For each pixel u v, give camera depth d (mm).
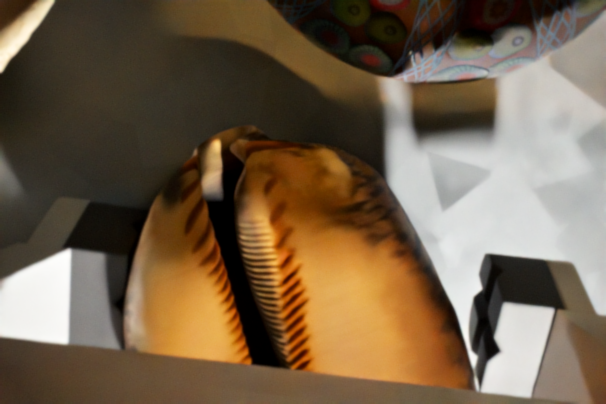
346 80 155
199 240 117
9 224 147
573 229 167
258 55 152
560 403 95
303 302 120
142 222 134
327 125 156
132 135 149
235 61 151
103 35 147
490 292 139
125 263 124
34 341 92
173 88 150
